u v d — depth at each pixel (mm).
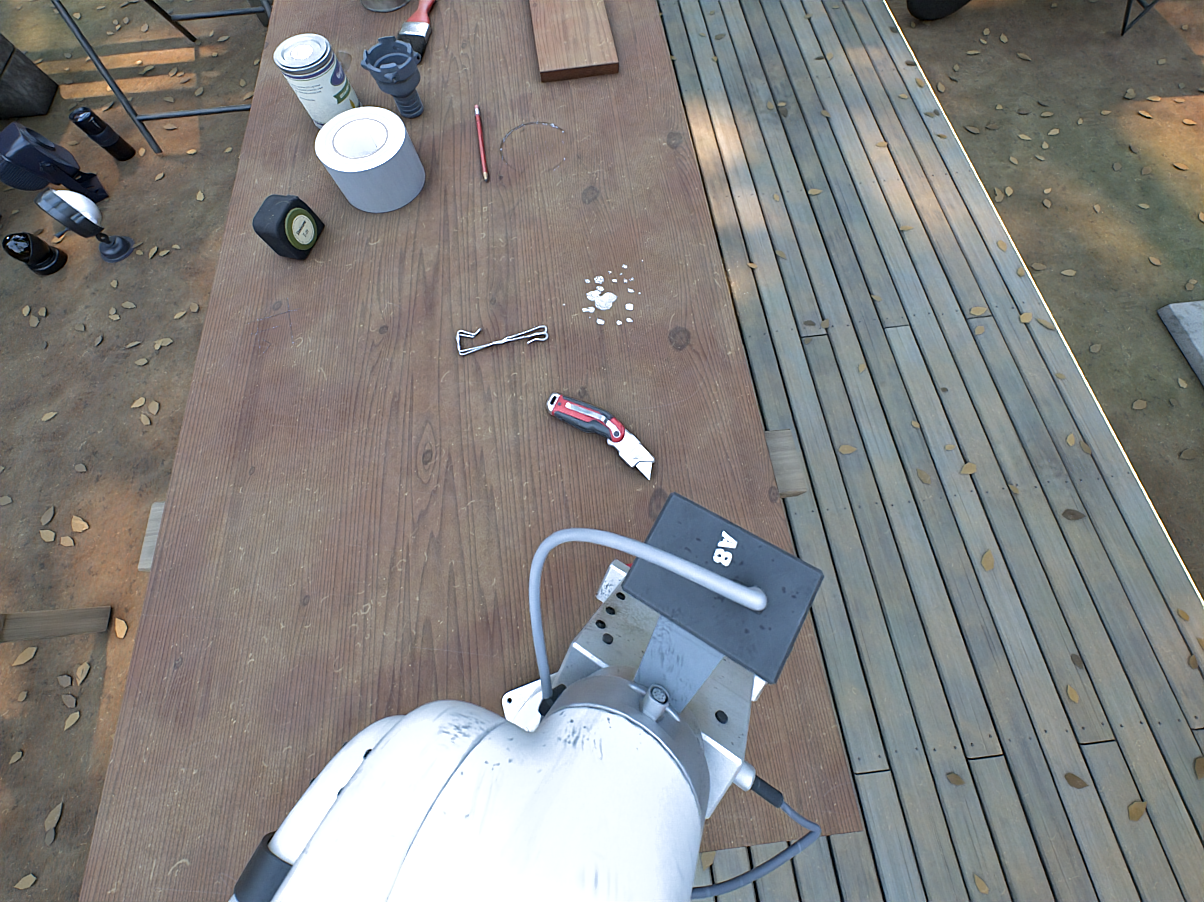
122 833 444
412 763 150
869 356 1461
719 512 538
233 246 690
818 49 1972
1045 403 1395
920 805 1061
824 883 1017
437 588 516
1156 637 1170
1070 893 1002
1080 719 1113
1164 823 1041
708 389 593
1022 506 1290
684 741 181
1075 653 1162
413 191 706
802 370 1449
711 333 621
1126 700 1124
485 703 476
